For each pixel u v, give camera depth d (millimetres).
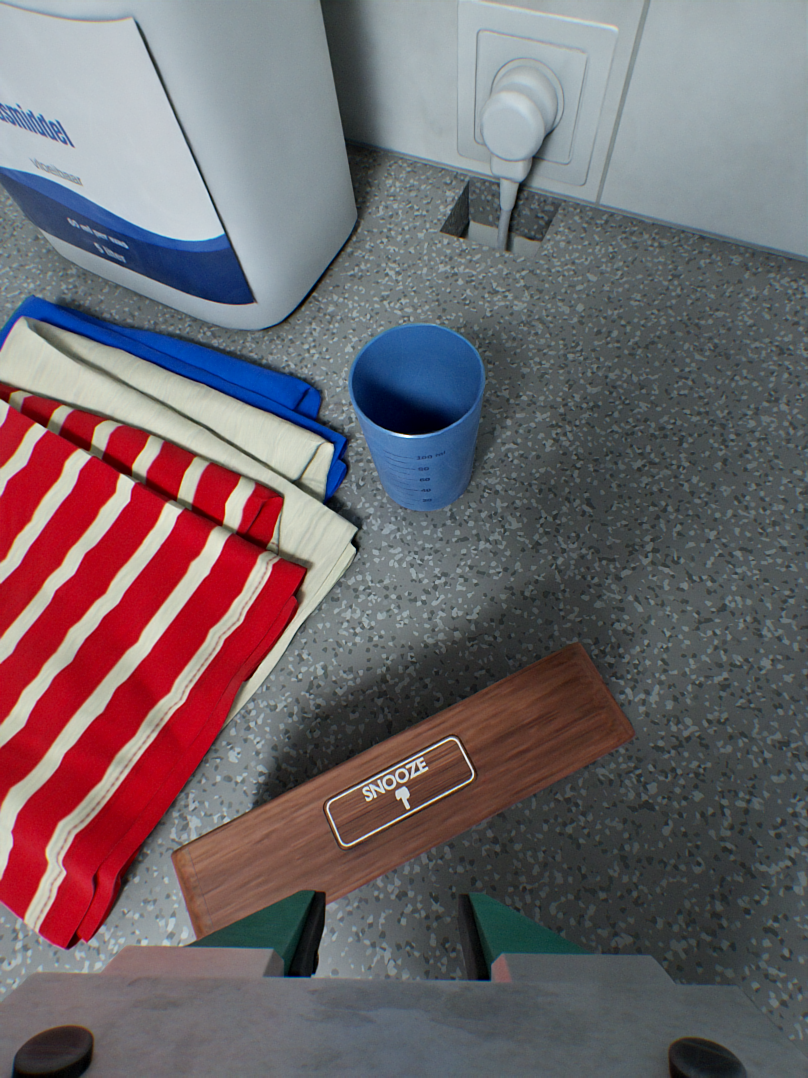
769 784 248
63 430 296
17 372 313
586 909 237
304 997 63
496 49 311
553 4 284
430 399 291
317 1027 58
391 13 319
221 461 299
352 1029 58
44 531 282
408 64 339
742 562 281
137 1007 60
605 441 308
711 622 272
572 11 284
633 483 299
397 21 321
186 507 290
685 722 259
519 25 297
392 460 253
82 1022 58
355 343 342
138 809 247
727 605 275
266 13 238
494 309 343
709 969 228
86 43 209
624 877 240
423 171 385
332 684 276
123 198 278
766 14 255
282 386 320
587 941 234
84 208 304
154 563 280
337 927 242
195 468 290
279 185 288
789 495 290
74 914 241
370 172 389
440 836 184
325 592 287
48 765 249
